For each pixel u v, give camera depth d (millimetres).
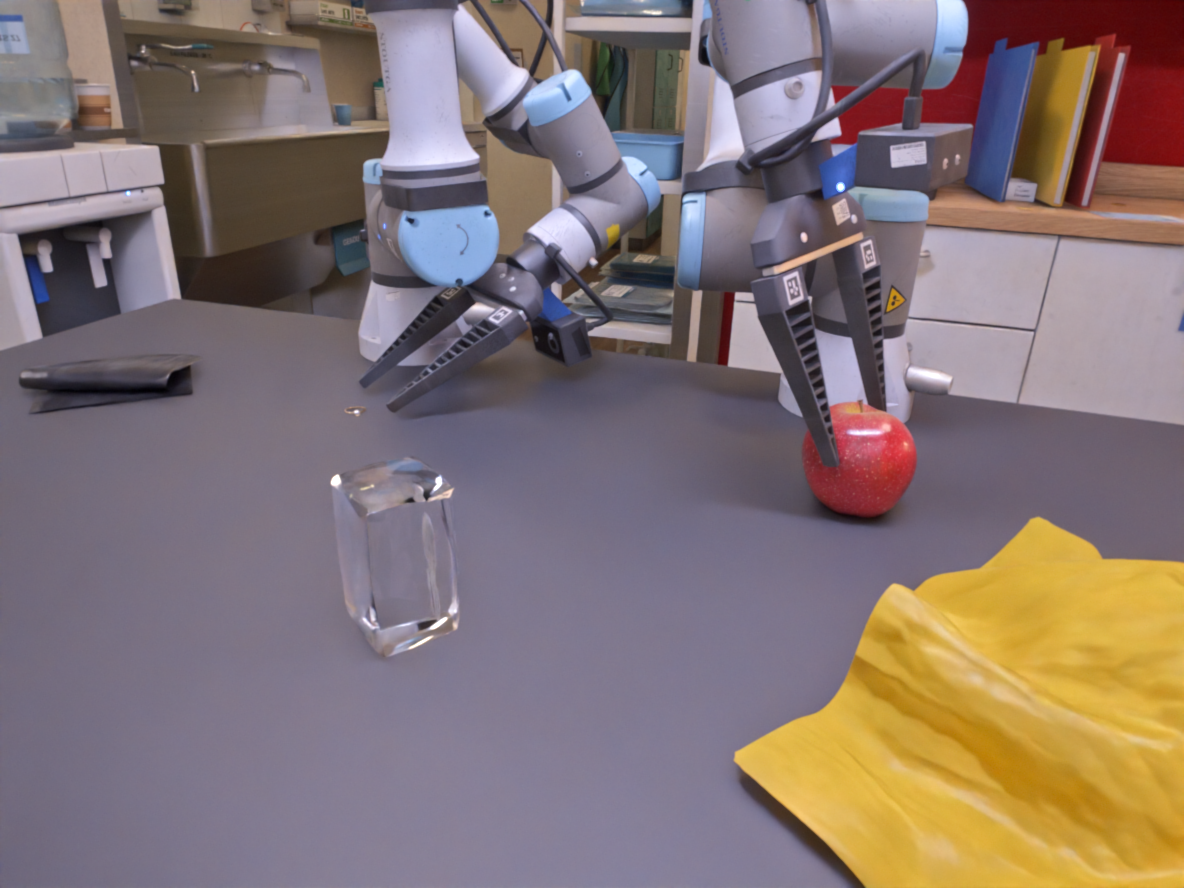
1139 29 1420
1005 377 1303
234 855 303
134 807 321
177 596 455
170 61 2373
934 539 543
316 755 351
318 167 2478
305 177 2426
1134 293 1204
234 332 939
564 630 440
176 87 2411
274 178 2283
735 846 315
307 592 464
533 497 582
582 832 319
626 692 396
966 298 1272
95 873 292
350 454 639
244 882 292
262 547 507
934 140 432
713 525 552
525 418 720
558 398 770
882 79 440
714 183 697
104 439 650
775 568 504
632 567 500
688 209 694
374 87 3513
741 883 300
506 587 476
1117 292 1209
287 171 2333
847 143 1627
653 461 645
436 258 698
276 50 2830
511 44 4458
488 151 4733
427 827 319
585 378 825
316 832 314
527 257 748
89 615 436
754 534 543
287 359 853
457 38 749
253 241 2263
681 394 791
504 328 695
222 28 2409
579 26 1719
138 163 1202
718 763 355
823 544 533
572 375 833
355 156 2665
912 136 438
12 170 1007
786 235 490
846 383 713
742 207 687
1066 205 1310
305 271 2900
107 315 1323
